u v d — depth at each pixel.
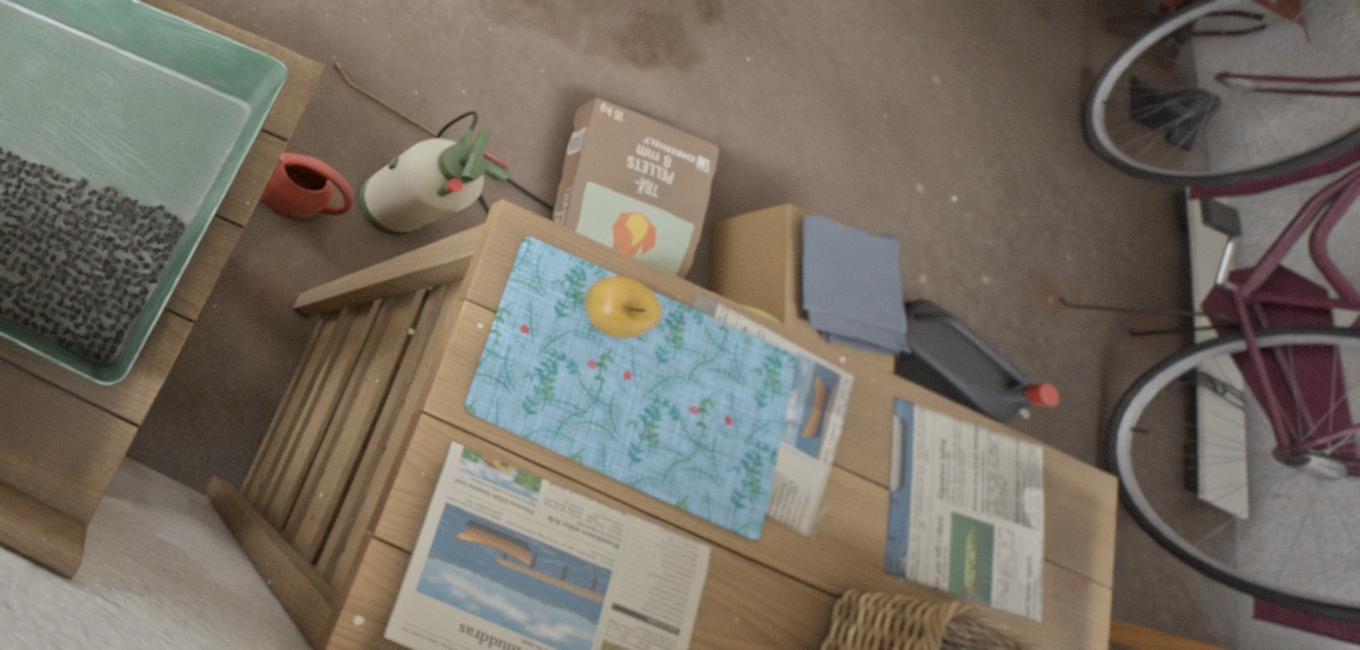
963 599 0.577
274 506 1.108
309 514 0.950
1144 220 1.703
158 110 0.778
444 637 0.562
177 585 0.641
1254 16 1.706
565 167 1.671
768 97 1.799
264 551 0.884
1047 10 1.967
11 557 0.507
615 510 0.604
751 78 1.819
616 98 1.779
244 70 0.730
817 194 1.697
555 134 1.733
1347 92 1.287
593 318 0.640
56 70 0.793
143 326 0.634
